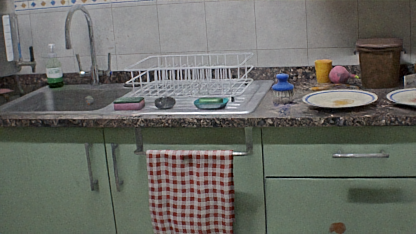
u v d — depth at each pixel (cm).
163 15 236.9
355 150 175.2
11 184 203.3
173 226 186.4
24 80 256.4
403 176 175.7
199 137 184.2
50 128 194.4
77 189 197.8
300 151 178.7
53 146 195.8
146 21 238.9
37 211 203.7
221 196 180.6
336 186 179.0
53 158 196.9
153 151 182.1
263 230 187.4
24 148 198.5
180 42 238.1
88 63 248.4
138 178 191.9
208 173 180.1
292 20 227.1
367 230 180.4
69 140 194.0
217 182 180.1
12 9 216.6
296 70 230.9
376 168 175.2
